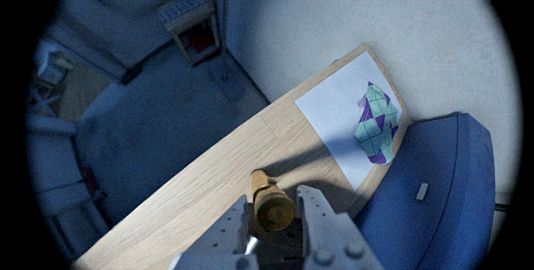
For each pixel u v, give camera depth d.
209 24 1.015
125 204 0.679
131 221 0.098
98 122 0.704
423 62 0.159
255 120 0.158
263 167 0.152
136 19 0.538
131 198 0.711
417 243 0.065
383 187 0.171
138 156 0.799
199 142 0.949
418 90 0.199
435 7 0.084
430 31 0.115
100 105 0.728
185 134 0.932
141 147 0.818
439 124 0.148
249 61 0.881
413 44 0.158
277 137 0.161
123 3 0.375
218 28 0.915
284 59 0.570
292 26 0.398
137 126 0.831
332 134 0.177
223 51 0.719
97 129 0.693
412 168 0.148
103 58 0.519
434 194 0.088
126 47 0.639
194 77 1.009
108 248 0.072
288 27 0.415
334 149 0.174
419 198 0.101
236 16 0.606
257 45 0.662
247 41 0.714
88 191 0.530
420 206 0.095
